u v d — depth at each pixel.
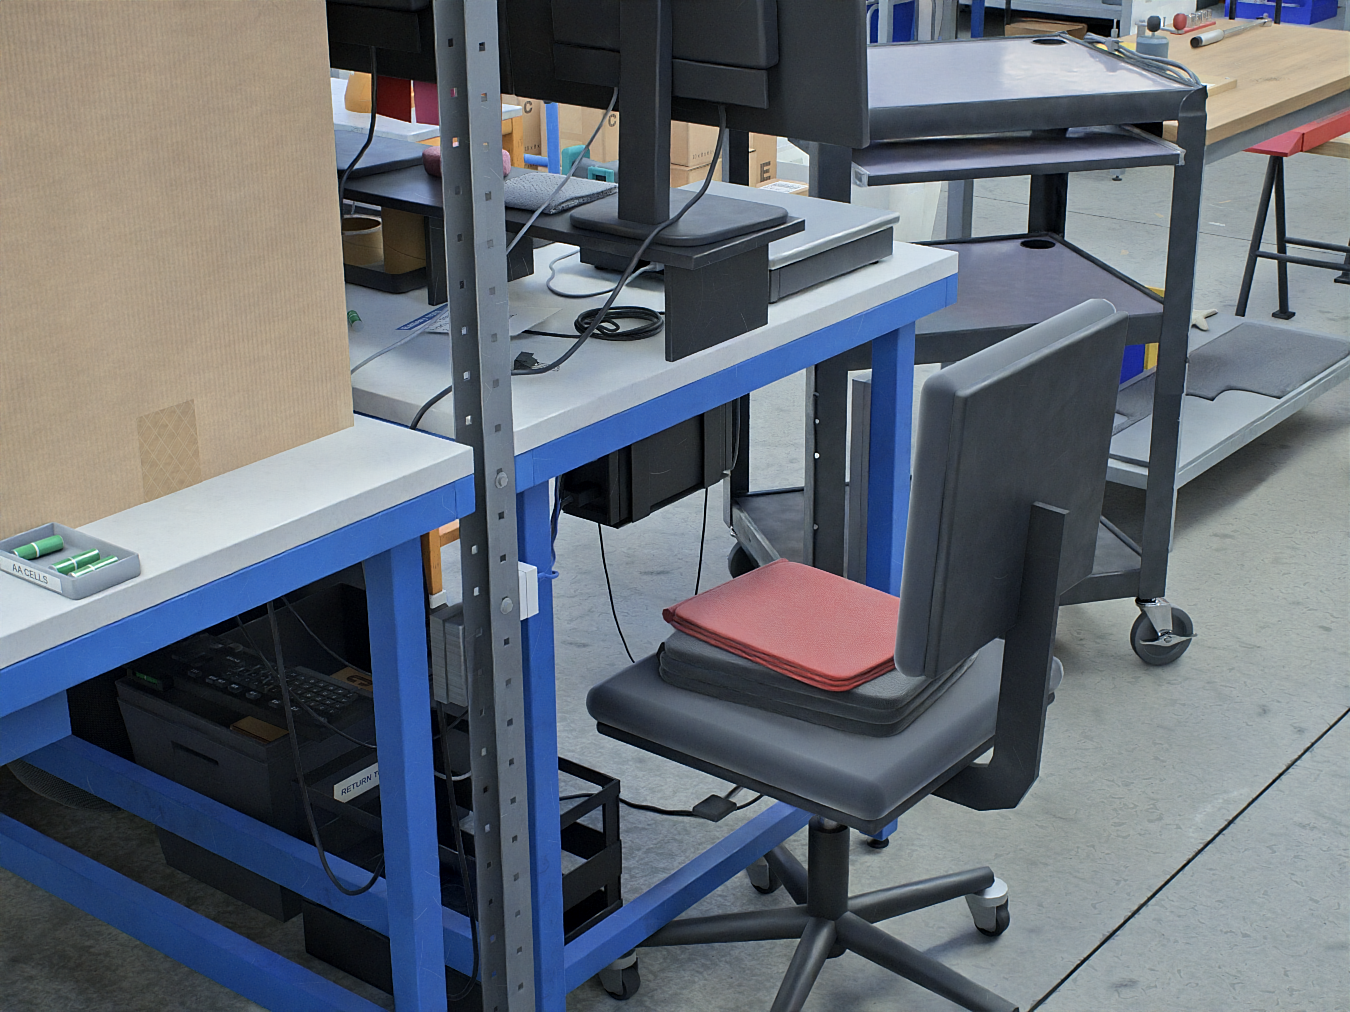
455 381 2.273
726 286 2.568
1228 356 4.913
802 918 2.861
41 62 1.903
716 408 3.161
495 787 2.487
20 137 1.903
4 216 1.909
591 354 2.551
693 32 2.431
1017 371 2.336
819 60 2.378
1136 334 3.597
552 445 2.359
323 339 2.254
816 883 2.834
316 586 3.498
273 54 2.112
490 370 2.249
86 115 1.954
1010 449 2.378
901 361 2.987
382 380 2.465
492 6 2.127
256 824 2.979
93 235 1.990
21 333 1.951
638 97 2.473
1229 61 4.564
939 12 8.910
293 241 2.189
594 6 2.509
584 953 2.711
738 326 2.607
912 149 3.487
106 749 3.308
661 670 2.710
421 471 2.199
